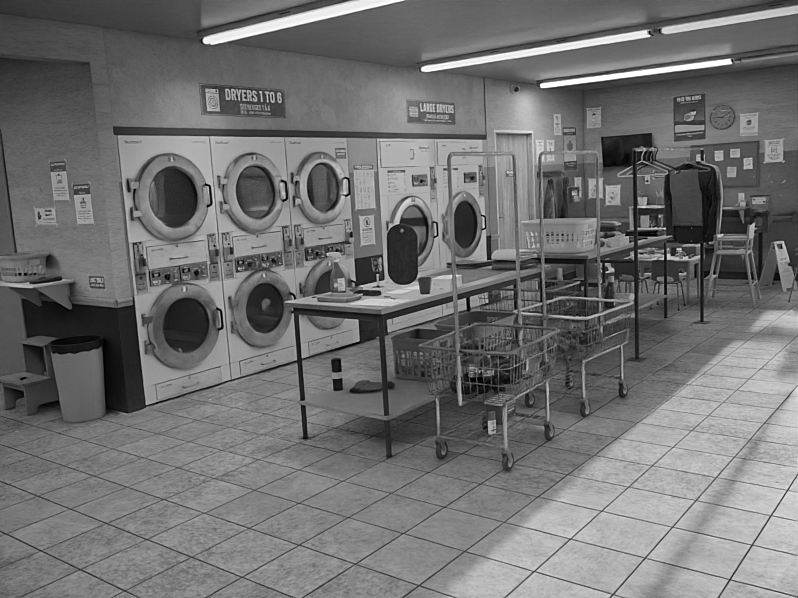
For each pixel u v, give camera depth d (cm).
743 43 763.3
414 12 537.7
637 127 1084.7
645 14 590.2
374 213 766.7
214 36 552.6
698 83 1027.0
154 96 564.8
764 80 978.7
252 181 692.6
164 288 577.7
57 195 572.8
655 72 886.8
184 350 638.1
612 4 547.6
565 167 1092.1
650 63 873.5
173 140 578.0
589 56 793.3
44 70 558.3
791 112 965.7
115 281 545.5
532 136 1012.5
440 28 600.5
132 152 551.4
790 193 980.1
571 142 1103.4
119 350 553.8
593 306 691.6
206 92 600.8
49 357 577.1
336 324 723.4
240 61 626.1
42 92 564.2
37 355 603.6
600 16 588.3
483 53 723.0
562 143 1081.5
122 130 544.2
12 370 658.4
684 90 1039.1
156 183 645.2
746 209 992.8
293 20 504.9
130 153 550.2
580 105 1121.0
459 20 573.9
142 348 565.2
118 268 546.9
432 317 852.7
